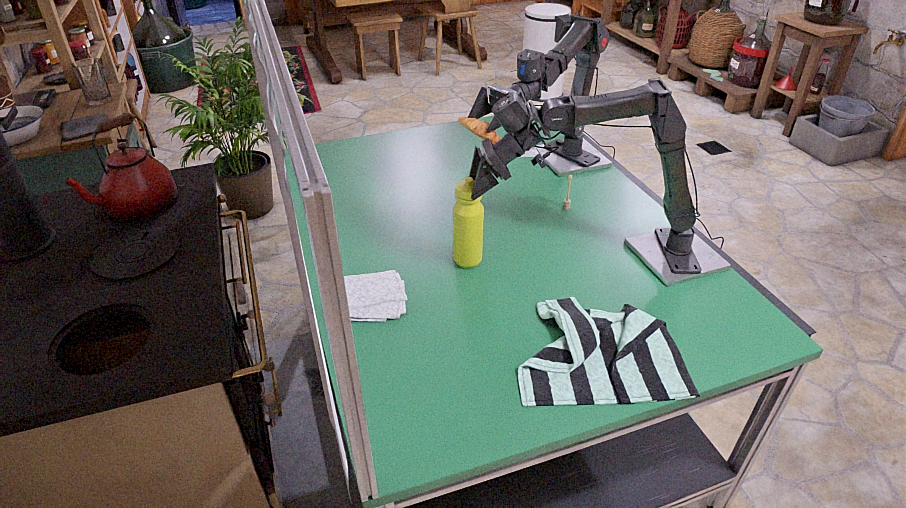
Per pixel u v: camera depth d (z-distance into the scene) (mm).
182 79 4311
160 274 1331
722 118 3882
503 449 1068
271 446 1610
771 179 3237
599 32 1669
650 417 1153
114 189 1469
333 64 4451
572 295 1405
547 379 1195
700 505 1712
